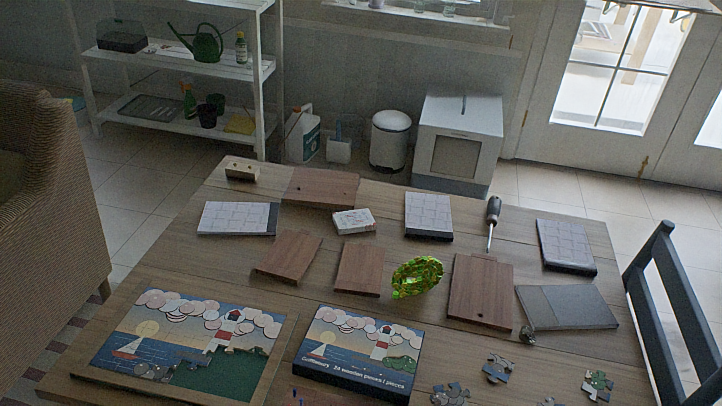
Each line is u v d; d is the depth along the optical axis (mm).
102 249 1778
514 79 2714
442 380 897
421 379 895
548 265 1143
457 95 2669
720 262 2371
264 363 888
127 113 2781
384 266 1115
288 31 2809
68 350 890
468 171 2479
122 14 2945
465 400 864
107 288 1860
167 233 1149
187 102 2727
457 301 1032
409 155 2930
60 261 1579
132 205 2388
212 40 2531
